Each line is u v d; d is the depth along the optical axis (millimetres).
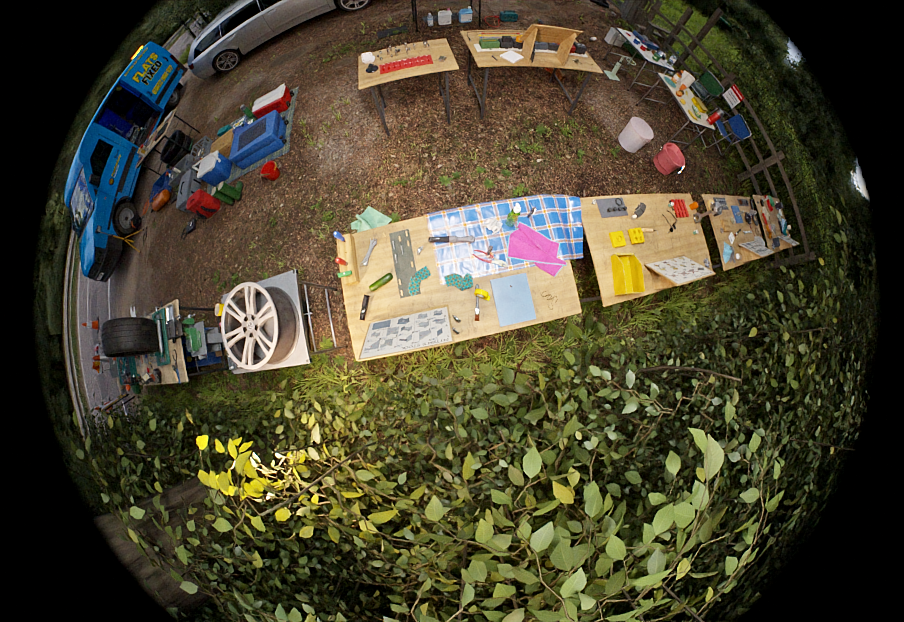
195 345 1315
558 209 1465
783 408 711
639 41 1610
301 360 1460
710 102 2090
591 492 536
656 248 1439
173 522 367
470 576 526
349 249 1369
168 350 1327
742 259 1434
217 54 1882
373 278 1429
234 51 2067
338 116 2263
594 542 511
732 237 1449
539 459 568
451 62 1540
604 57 2348
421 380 1932
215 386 2012
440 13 2250
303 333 1471
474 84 2143
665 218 1453
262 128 2011
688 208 1461
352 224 2176
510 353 2027
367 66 1546
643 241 1391
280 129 2175
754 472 362
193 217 2254
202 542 431
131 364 1262
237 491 433
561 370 1160
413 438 1623
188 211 2225
